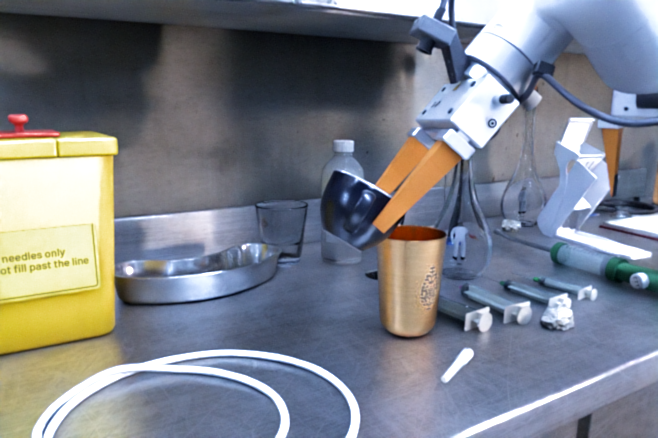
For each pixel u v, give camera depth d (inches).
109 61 31.38
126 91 32.16
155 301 27.28
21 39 28.91
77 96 30.84
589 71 54.31
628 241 41.30
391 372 20.85
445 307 26.34
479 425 17.44
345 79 39.80
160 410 18.09
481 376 20.57
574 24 18.37
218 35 34.40
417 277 22.76
